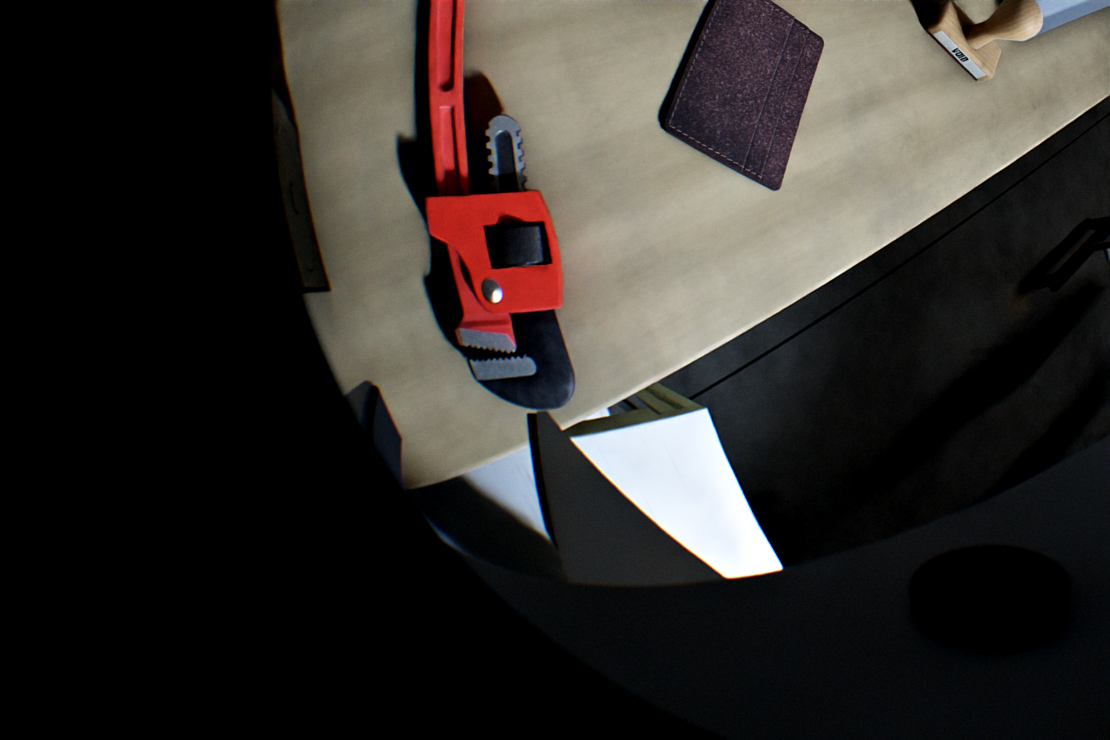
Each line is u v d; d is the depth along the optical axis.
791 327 1.197
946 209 1.672
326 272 0.079
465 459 0.114
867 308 1.369
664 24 0.288
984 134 0.462
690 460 0.357
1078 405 1.838
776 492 0.991
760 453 1.010
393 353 0.106
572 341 0.197
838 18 0.385
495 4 0.209
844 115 0.367
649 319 0.234
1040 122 0.522
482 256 0.160
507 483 0.211
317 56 0.103
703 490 0.351
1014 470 1.525
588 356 0.200
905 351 1.407
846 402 1.225
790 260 0.307
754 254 0.292
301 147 0.082
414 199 0.150
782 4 0.354
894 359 1.373
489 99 0.198
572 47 0.242
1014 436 1.576
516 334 0.174
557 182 0.218
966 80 0.465
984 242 1.747
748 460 0.982
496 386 0.143
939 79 0.442
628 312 0.226
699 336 0.251
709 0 0.314
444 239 0.147
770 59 0.333
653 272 0.244
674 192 0.268
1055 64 0.567
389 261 0.126
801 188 0.328
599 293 0.218
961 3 0.487
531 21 0.225
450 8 0.179
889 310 1.415
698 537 0.322
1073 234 2.095
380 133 0.140
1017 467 1.539
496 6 0.209
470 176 0.181
